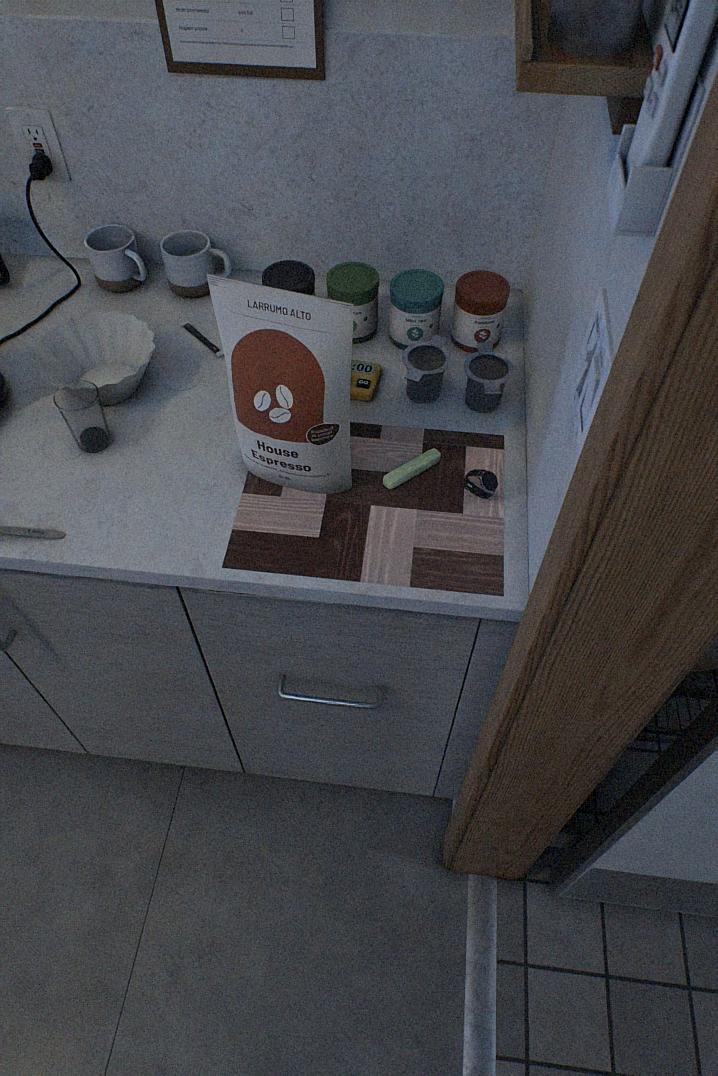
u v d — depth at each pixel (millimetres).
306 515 995
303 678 1188
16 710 1471
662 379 483
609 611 699
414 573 939
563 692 846
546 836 1299
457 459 1053
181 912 1543
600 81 577
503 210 1178
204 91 1089
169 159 1178
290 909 1545
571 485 657
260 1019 1432
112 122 1142
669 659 757
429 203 1184
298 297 796
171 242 1255
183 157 1173
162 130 1143
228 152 1157
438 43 1002
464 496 1013
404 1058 1395
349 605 988
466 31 997
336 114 1092
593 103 816
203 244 1264
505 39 989
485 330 1150
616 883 1403
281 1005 1445
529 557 949
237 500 1011
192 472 1041
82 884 1575
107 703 1381
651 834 1145
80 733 1535
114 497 1015
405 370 1165
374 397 1129
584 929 1521
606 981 1467
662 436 514
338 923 1530
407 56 1019
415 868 1592
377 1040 1411
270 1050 1403
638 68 568
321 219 1229
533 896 1558
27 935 1519
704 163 399
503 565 946
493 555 955
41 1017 1435
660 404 492
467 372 1062
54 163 1202
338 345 820
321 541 969
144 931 1522
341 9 994
